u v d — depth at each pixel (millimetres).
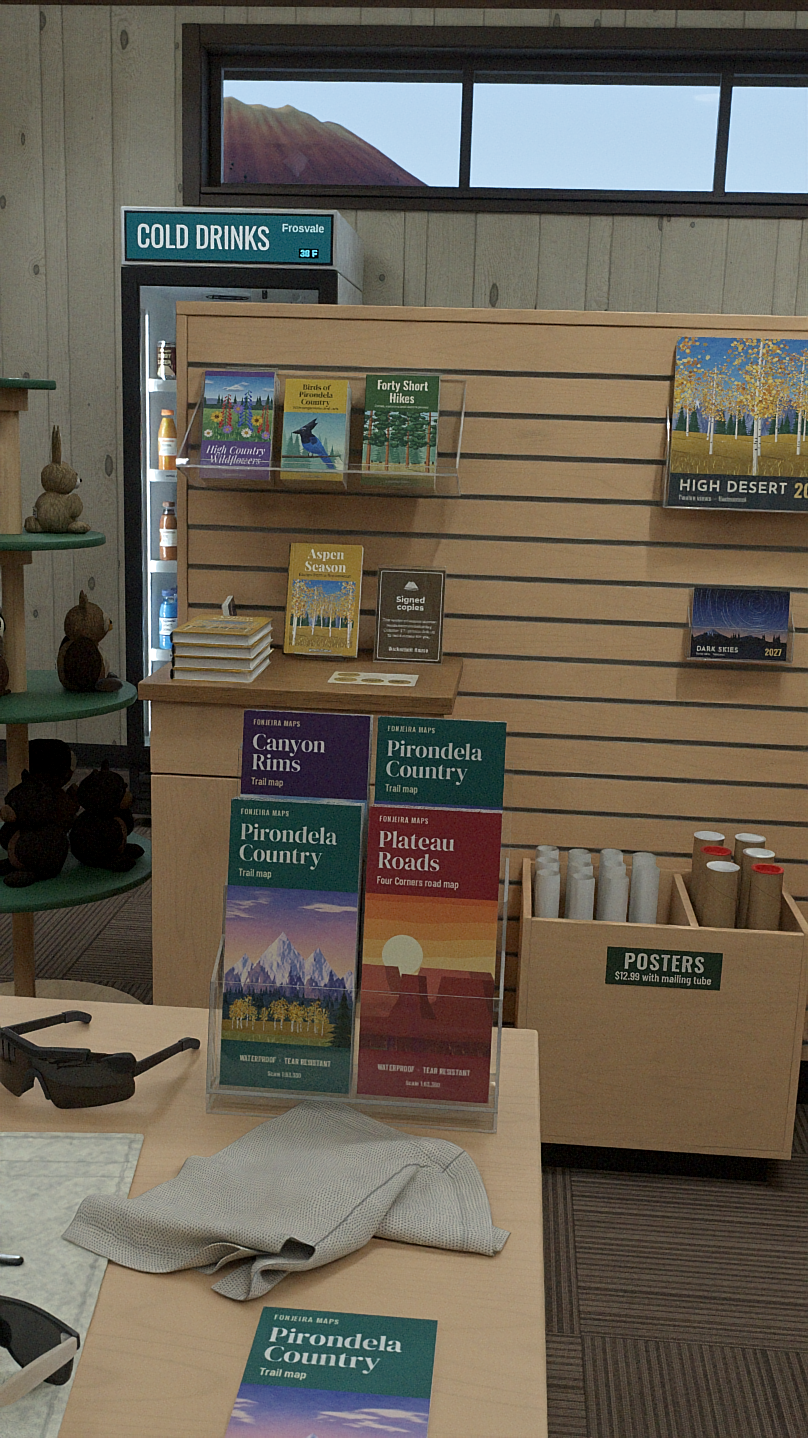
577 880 2510
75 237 4924
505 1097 1142
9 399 2679
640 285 4797
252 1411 765
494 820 1087
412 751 1131
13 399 2682
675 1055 2461
